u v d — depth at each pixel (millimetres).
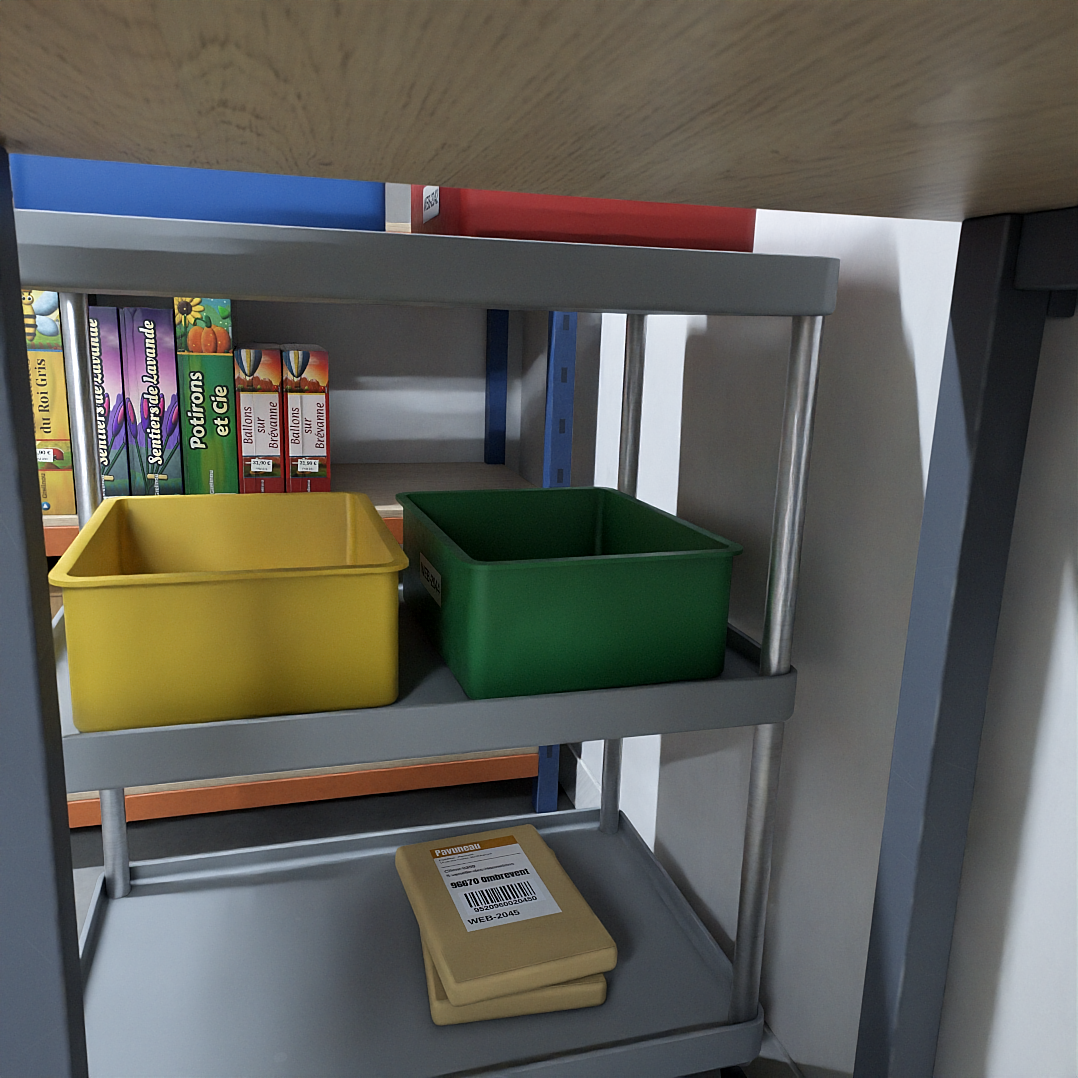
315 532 993
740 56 244
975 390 573
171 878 1082
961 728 624
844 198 506
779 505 762
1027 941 632
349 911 1034
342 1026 869
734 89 279
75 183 607
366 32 234
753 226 737
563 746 1613
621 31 226
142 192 616
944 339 689
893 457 748
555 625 765
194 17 228
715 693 766
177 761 656
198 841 1430
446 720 705
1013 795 639
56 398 1220
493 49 245
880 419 763
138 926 1000
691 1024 886
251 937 987
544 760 1518
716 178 449
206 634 690
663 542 936
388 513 1359
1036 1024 628
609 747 1181
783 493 758
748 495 976
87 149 431
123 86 303
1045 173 411
